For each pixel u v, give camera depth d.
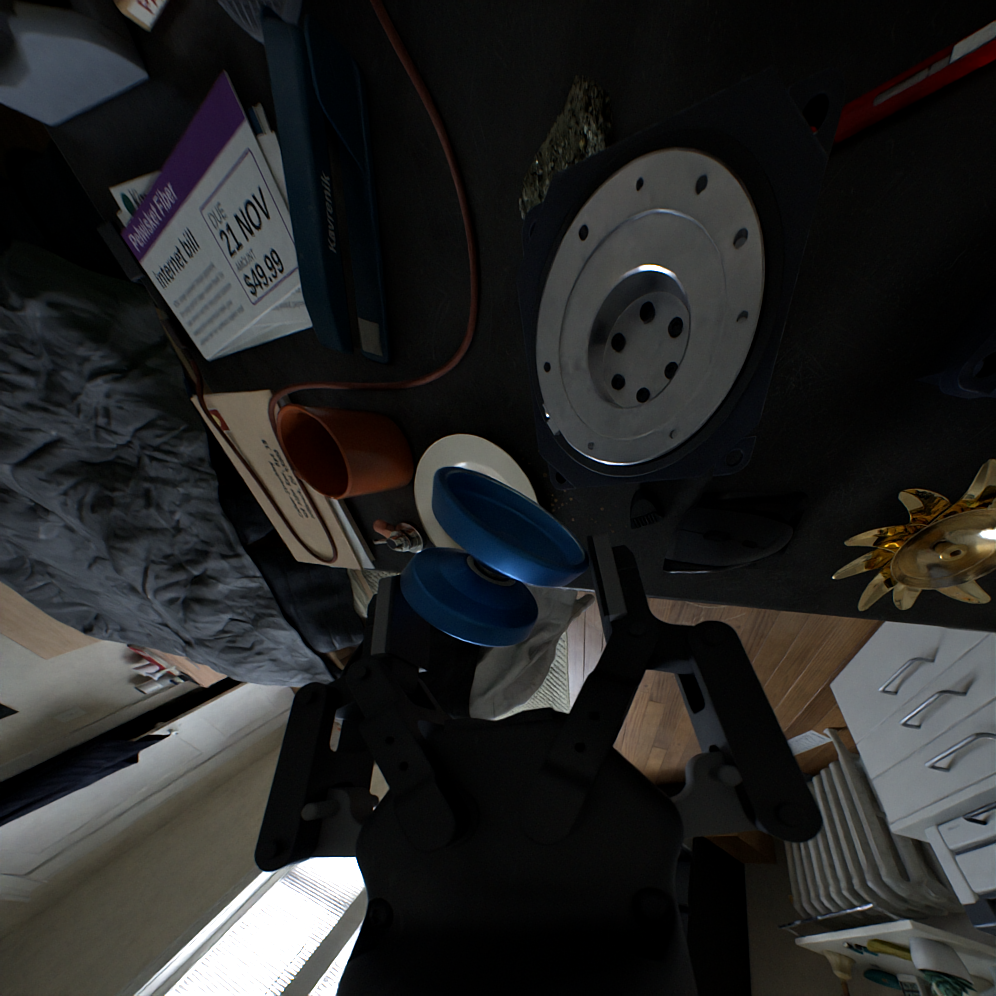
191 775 2.772
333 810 0.087
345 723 0.112
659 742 1.689
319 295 0.233
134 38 0.216
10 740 1.944
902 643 0.781
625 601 0.092
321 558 0.506
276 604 1.236
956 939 0.680
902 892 0.794
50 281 0.679
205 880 2.332
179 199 0.261
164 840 2.598
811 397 0.220
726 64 0.155
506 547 0.080
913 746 0.672
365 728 0.082
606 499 0.313
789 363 0.213
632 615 0.085
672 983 0.051
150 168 0.260
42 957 2.006
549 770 0.068
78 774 1.976
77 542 1.141
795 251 0.123
